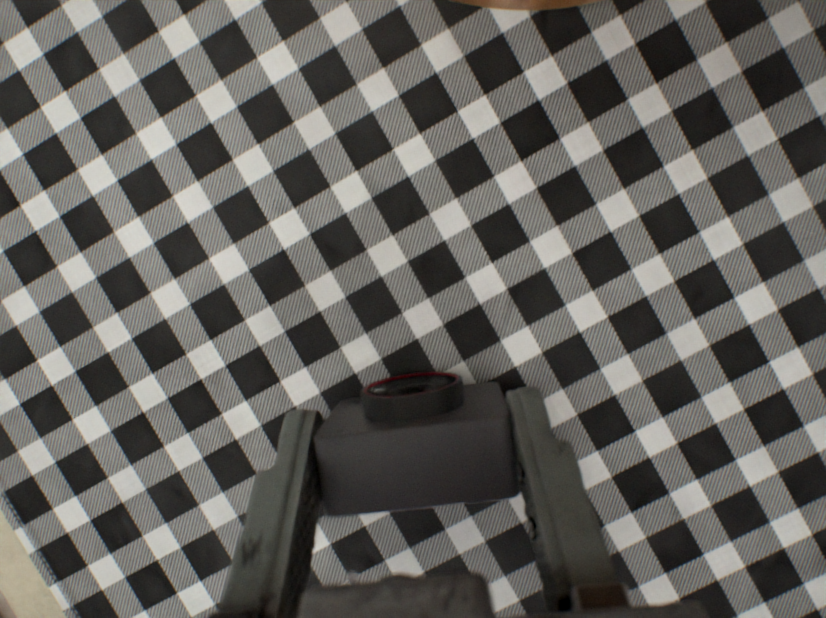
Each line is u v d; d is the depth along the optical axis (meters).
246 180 0.219
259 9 0.213
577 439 0.219
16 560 0.239
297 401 0.225
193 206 0.221
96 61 0.219
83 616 0.238
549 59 0.209
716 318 0.213
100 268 0.225
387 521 0.227
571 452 0.160
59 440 0.232
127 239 0.224
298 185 0.218
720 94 0.206
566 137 0.210
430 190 0.215
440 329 0.219
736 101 0.206
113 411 0.230
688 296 0.213
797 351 0.212
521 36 0.208
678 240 0.211
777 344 0.212
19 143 0.223
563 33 0.207
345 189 0.217
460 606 0.091
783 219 0.208
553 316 0.216
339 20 0.212
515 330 0.217
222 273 0.222
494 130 0.212
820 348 0.211
